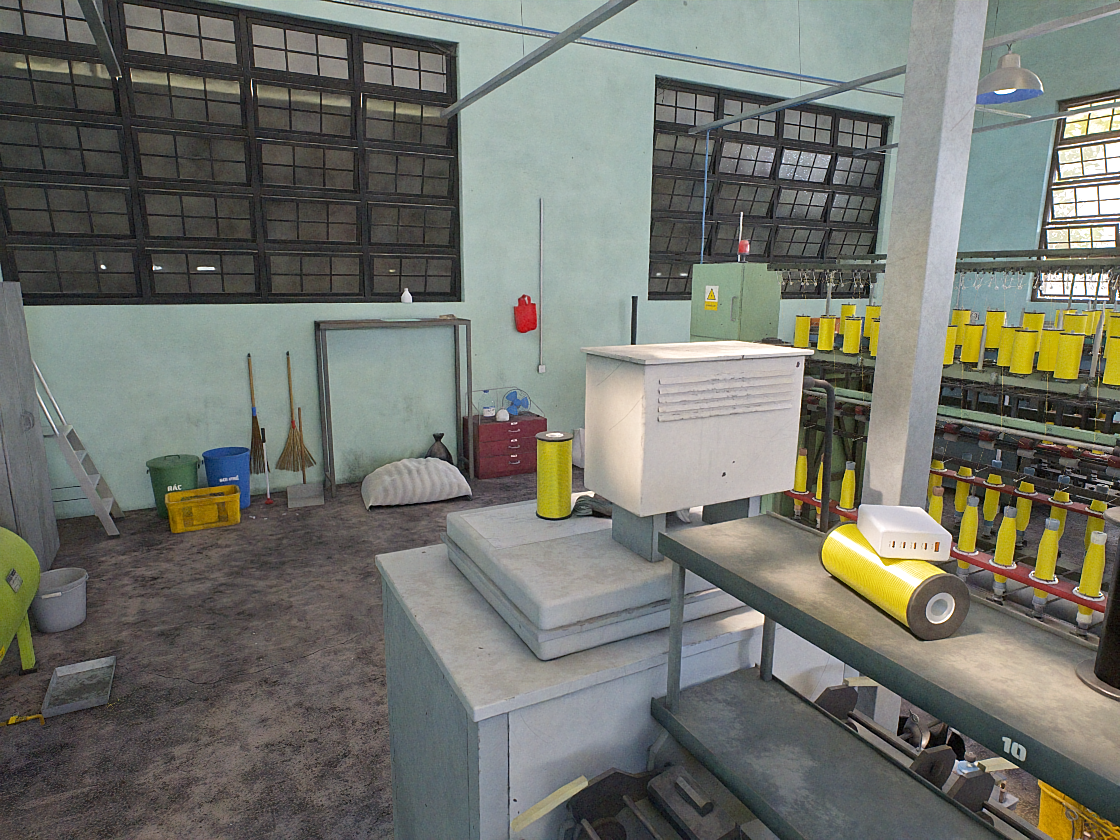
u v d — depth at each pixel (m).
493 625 1.249
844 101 8.162
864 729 1.389
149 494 5.515
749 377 1.238
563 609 1.123
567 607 1.126
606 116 6.760
